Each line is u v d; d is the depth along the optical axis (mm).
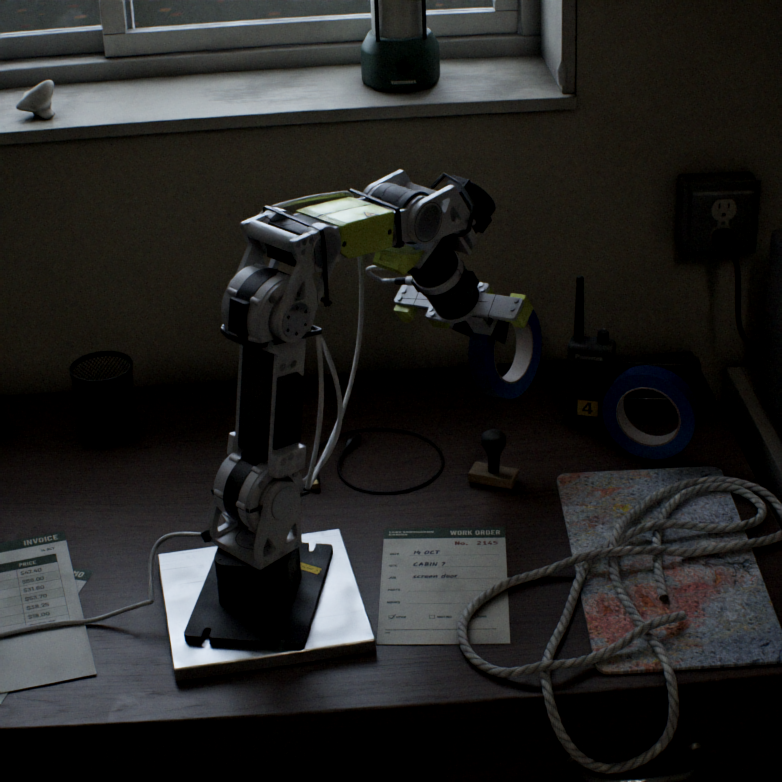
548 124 2017
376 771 2525
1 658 1629
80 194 2018
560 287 2132
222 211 2045
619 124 2023
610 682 1568
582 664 1579
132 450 1998
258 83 2079
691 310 2163
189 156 2004
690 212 2038
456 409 2060
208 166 2013
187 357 2145
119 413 1990
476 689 1568
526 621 1662
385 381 2133
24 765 2482
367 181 2039
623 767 1553
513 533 1807
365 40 2027
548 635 1639
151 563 1686
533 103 1989
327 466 1948
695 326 2175
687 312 2164
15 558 1791
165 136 1989
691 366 1993
